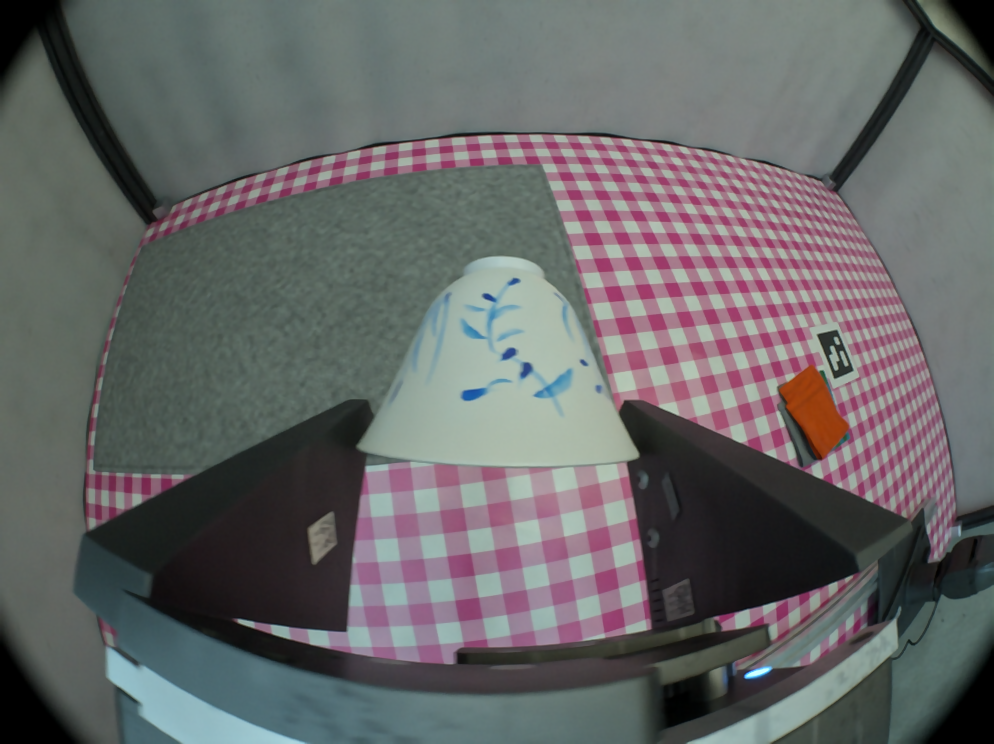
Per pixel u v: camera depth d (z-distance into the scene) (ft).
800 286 1.461
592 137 1.760
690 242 1.480
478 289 0.323
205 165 1.361
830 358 1.300
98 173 0.881
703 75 1.380
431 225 1.387
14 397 0.461
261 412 1.045
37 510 0.466
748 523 0.169
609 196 1.551
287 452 0.219
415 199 1.445
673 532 0.259
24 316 0.534
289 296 1.224
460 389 0.271
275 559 0.171
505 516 0.996
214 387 1.060
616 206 1.526
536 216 1.439
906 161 1.189
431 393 0.278
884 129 1.286
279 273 1.264
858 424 1.169
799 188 1.890
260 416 1.039
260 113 1.235
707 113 1.605
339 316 1.202
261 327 1.166
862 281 1.582
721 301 1.359
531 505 1.012
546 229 1.413
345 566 0.279
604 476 1.057
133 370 1.044
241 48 0.893
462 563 0.933
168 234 1.348
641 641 0.185
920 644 0.791
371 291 1.249
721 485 0.203
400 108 1.465
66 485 0.694
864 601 0.736
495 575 0.924
